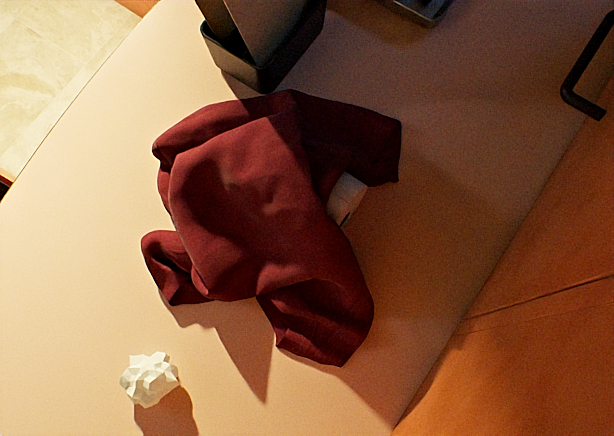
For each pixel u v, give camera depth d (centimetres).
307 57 50.4
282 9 45.2
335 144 45.4
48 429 41.5
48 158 47.8
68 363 42.8
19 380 42.5
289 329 42.7
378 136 47.4
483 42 50.7
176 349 43.0
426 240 45.3
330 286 42.2
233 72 48.1
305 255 39.2
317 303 43.0
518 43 50.6
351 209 42.2
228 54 44.9
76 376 42.5
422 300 43.9
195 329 43.5
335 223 37.8
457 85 49.4
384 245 45.3
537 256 33.7
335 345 42.7
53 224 46.1
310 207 37.3
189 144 44.9
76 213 46.4
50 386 42.3
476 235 45.4
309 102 46.9
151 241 42.9
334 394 41.9
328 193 38.3
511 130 48.1
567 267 27.0
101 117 48.9
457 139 47.9
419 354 42.7
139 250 45.4
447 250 45.1
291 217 38.2
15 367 42.8
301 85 49.6
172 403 41.9
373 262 44.9
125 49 50.9
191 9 52.1
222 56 46.2
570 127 48.1
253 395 42.0
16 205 46.6
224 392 42.1
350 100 49.1
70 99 156.2
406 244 45.3
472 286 44.2
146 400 39.9
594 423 15.9
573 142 45.9
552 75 49.6
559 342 22.1
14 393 42.2
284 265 41.2
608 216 26.1
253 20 43.1
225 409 41.7
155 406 41.8
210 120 45.4
